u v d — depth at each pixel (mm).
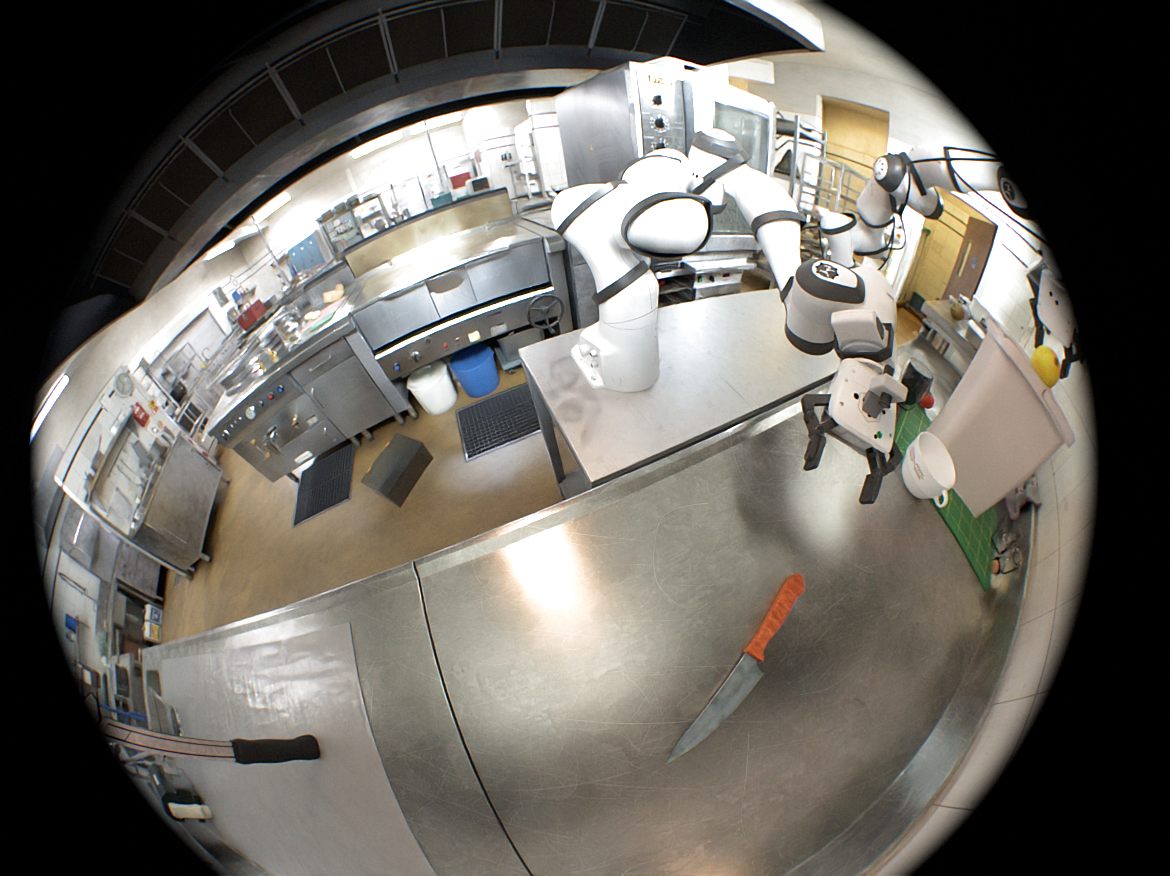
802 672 240
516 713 273
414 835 161
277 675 287
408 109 739
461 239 1511
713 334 691
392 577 378
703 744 223
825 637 255
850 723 175
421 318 1338
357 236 5813
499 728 263
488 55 452
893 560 274
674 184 314
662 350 669
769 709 227
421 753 242
